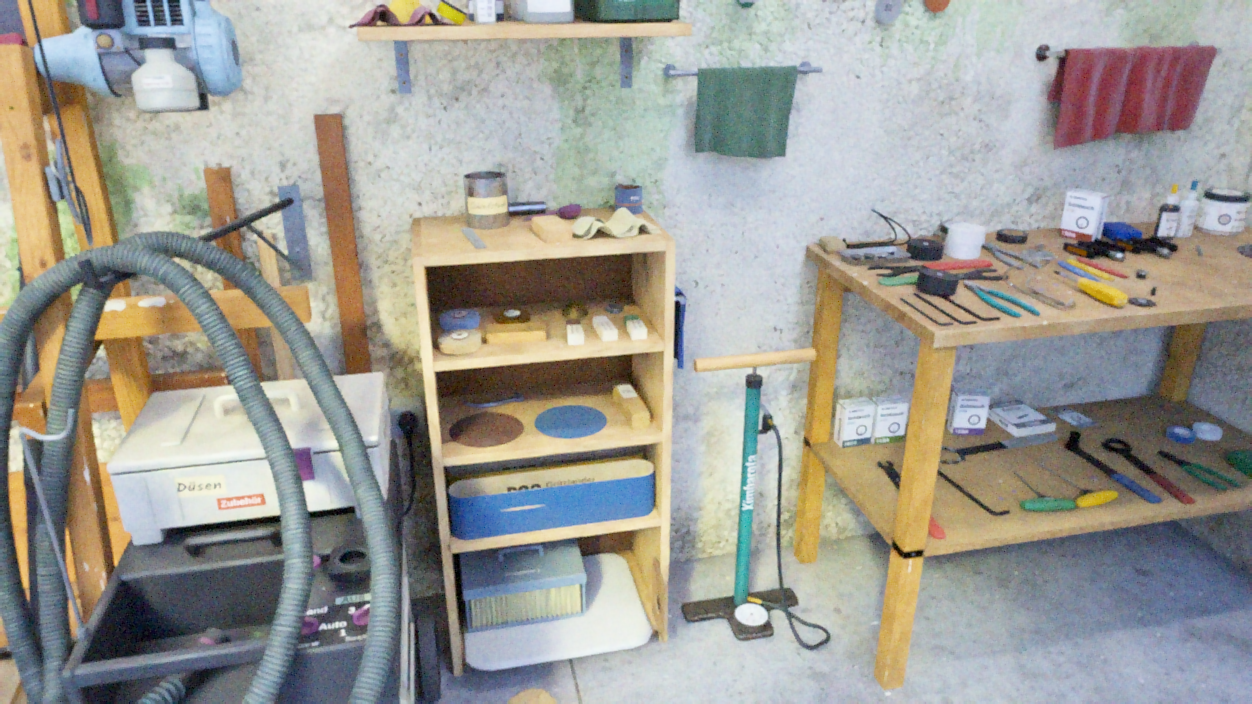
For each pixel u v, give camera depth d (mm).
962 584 2148
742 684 1845
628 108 1772
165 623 1343
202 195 1657
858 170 1933
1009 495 1875
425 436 1946
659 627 1878
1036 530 1756
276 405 1484
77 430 1312
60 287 1233
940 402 1573
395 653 1256
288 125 1642
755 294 1995
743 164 1869
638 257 1827
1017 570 2199
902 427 2074
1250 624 2014
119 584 1290
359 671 1151
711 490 2174
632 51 1729
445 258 1518
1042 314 1555
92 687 1166
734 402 2092
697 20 1734
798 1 1764
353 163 1693
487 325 1696
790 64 1807
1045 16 1894
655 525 1834
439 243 1583
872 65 1847
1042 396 2295
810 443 2090
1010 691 1826
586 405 1872
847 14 1795
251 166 1657
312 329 1800
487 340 1662
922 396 1576
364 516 1276
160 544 1372
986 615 2044
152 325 1515
